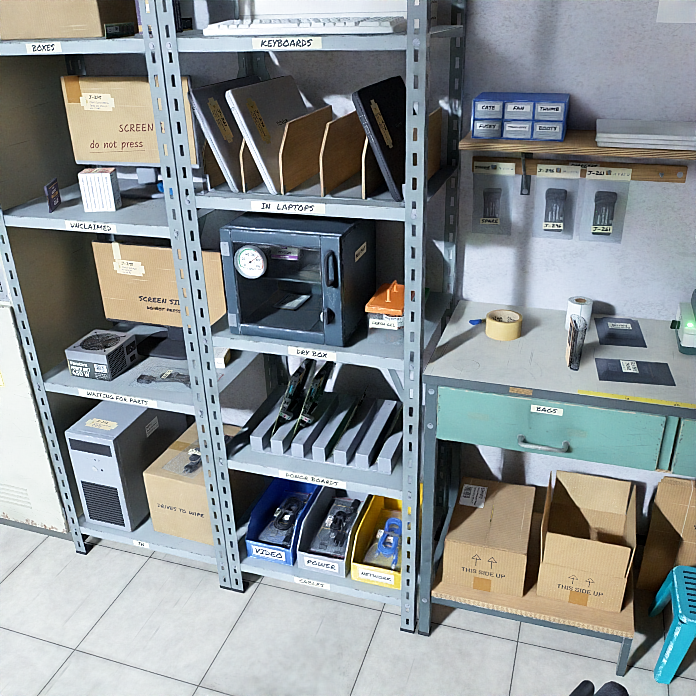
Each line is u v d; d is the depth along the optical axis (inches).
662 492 79.35
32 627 82.92
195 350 73.02
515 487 83.74
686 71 64.17
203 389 74.95
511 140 64.62
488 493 82.88
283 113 68.91
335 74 74.27
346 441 77.54
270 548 84.29
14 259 78.18
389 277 82.43
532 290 77.75
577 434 62.80
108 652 79.52
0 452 89.80
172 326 87.39
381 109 61.80
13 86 74.90
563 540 72.19
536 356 67.63
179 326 86.78
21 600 86.77
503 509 80.23
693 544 80.97
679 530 80.75
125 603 86.08
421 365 66.40
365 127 58.81
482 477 90.40
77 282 88.72
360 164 72.37
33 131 78.48
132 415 88.85
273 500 91.96
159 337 91.25
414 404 67.59
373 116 59.55
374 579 81.17
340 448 76.37
